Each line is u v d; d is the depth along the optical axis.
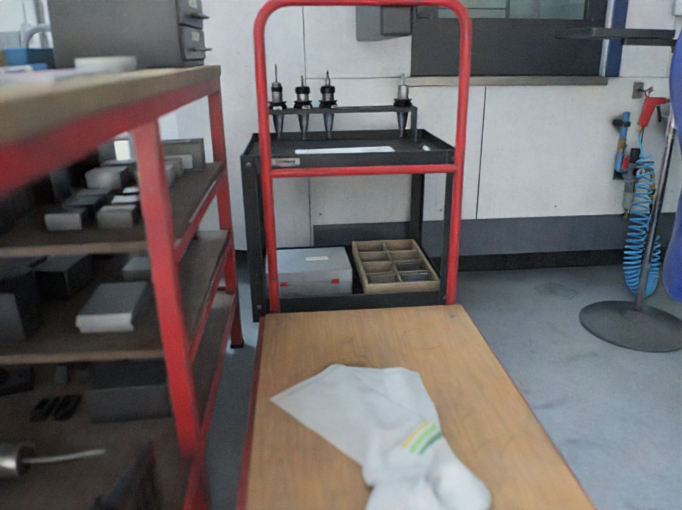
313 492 0.856
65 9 1.074
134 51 1.115
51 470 0.941
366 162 1.452
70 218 0.919
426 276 1.693
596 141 2.010
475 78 1.881
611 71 1.909
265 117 1.277
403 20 1.249
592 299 2.008
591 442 1.268
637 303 1.766
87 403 1.046
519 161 2.014
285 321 1.413
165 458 0.974
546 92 1.930
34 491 0.893
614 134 2.006
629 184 2.083
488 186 2.039
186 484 0.913
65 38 1.094
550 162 2.025
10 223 0.935
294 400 1.085
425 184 2.016
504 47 1.897
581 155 2.025
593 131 1.995
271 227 1.373
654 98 1.870
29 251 0.851
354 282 1.746
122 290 1.085
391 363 1.214
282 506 0.829
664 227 2.159
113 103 0.580
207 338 1.393
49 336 0.980
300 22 1.784
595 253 2.290
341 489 0.861
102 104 0.547
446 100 1.912
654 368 1.559
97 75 0.760
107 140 0.570
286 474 0.894
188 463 0.961
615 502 1.091
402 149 1.648
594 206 2.104
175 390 0.922
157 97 0.785
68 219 0.919
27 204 1.026
